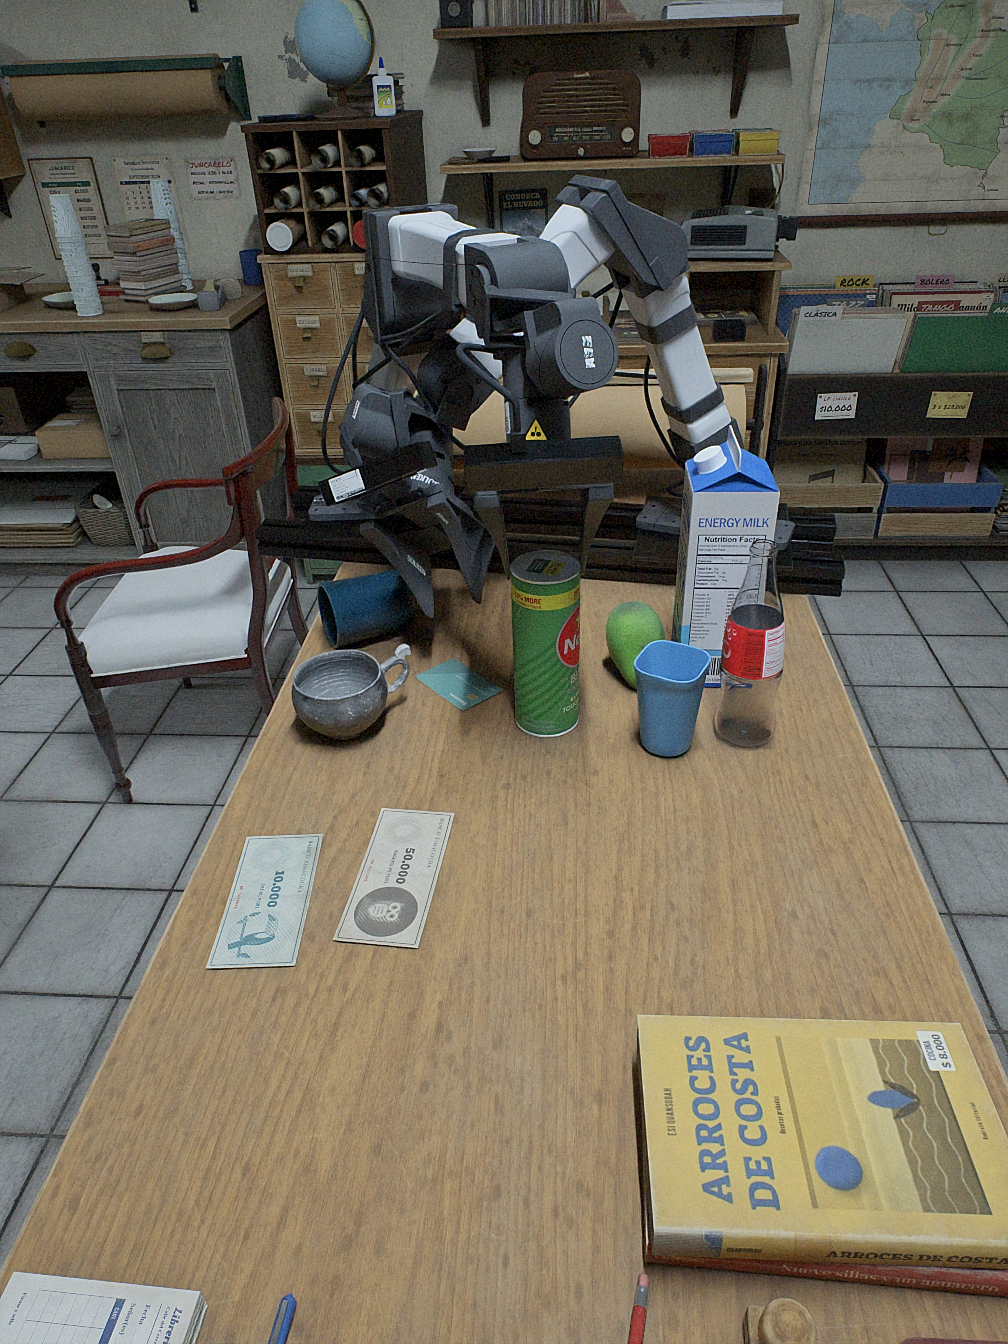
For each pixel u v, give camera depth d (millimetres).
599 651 1057
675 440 1149
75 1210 553
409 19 2825
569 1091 607
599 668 1028
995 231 3036
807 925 716
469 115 2955
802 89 2855
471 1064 625
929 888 1982
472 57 2868
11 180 3157
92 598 3216
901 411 2924
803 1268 501
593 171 3020
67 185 3147
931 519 3146
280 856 796
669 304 998
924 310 2760
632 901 742
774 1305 436
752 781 860
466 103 2938
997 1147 518
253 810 848
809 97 2865
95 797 2323
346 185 2551
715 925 719
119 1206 554
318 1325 498
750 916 725
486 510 774
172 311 2862
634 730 931
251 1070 627
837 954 692
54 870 2112
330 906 748
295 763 904
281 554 1286
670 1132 531
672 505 1258
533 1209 545
